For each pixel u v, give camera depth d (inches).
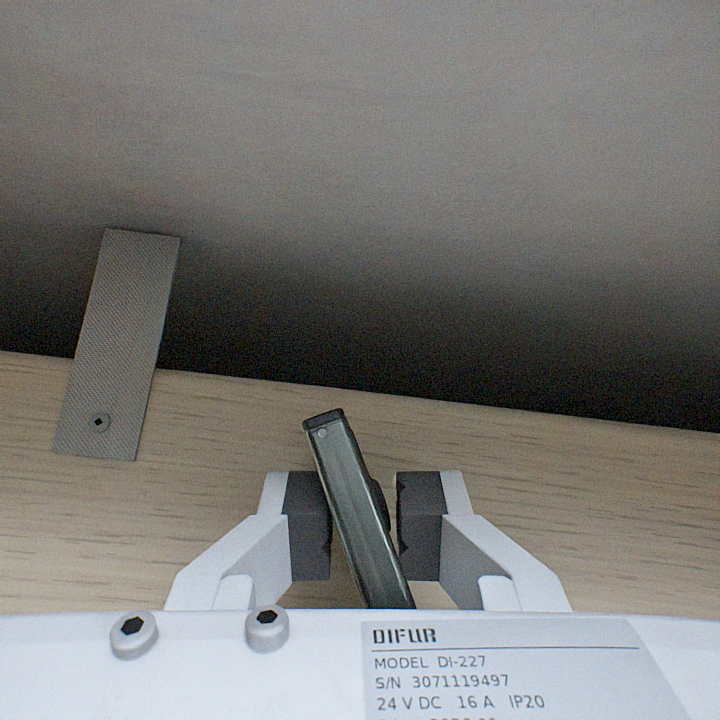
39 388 7.10
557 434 7.13
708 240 6.41
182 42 4.46
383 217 6.62
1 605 6.49
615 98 4.52
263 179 6.15
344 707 2.85
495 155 5.33
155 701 2.91
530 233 6.63
